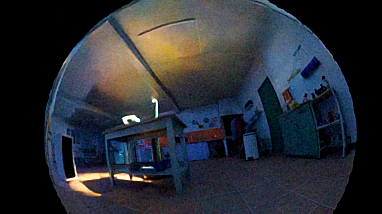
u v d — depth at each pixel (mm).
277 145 2410
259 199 582
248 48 1929
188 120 5961
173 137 1087
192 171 2270
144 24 807
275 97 2107
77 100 1796
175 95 4445
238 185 1002
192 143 5162
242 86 4128
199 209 630
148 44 1511
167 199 843
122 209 502
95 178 1231
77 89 1365
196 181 1436
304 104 887
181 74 3086
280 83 1704
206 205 685
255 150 2401
